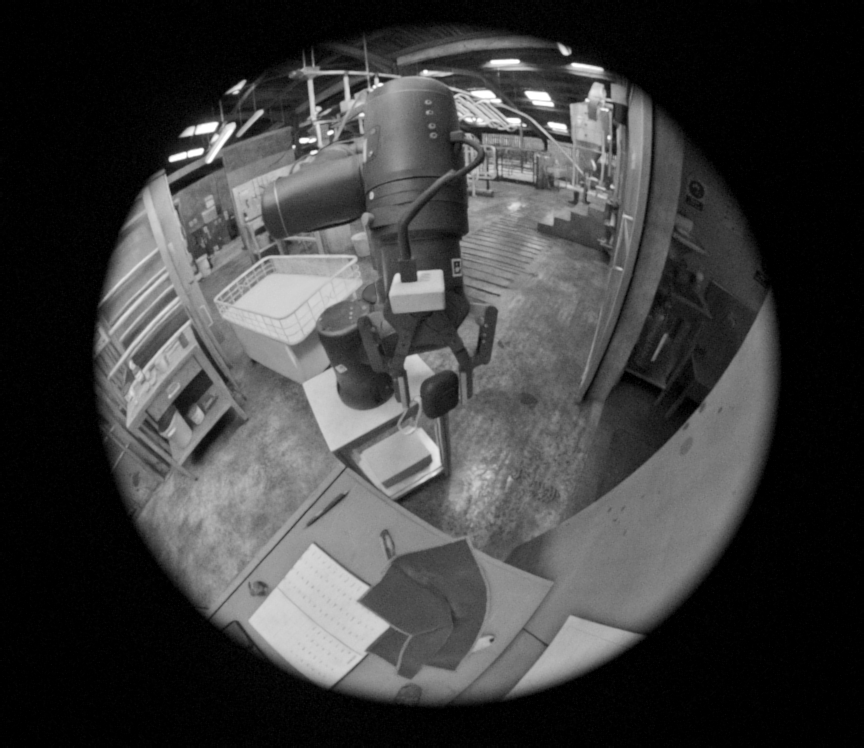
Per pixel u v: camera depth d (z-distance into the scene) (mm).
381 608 312
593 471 1304
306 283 1888
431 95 152
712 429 145
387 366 287
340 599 319
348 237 3512
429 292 178
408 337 265
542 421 1581
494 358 1964
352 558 394
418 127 165
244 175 3806
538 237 3616
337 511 464
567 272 2828
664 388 1400
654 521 178
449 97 164
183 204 4321
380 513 464
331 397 859
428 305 184
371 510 468
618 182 3849
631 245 847
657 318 1015
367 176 200
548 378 1804
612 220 2640
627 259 902
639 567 146
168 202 1107
